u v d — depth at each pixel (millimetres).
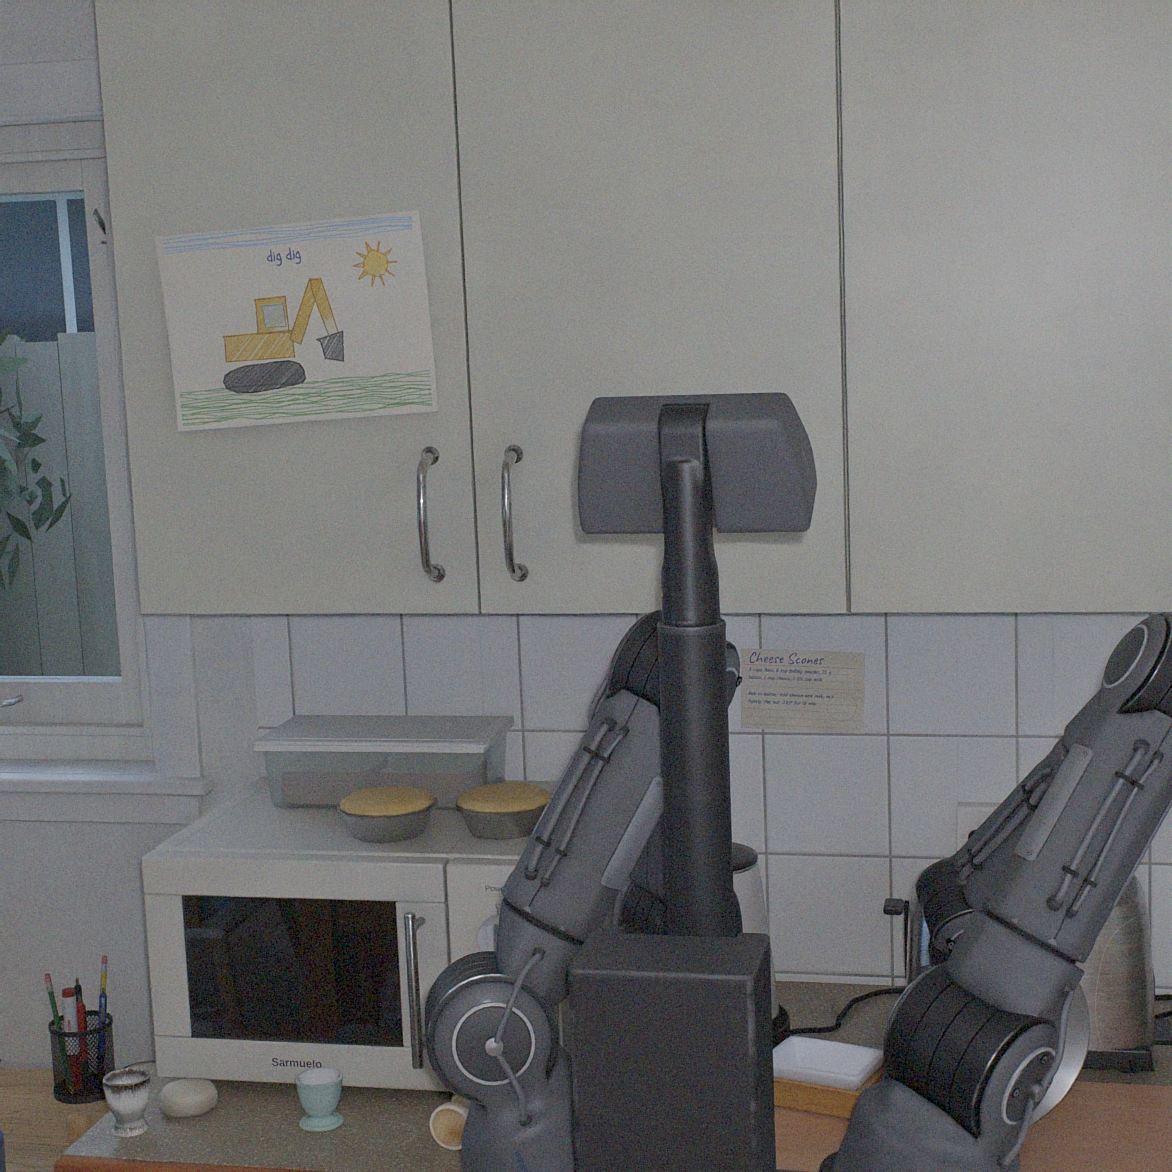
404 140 2156
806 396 2105
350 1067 2231
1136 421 2037
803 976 2545
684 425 1521
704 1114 1436
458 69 2131
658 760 1715
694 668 1542
